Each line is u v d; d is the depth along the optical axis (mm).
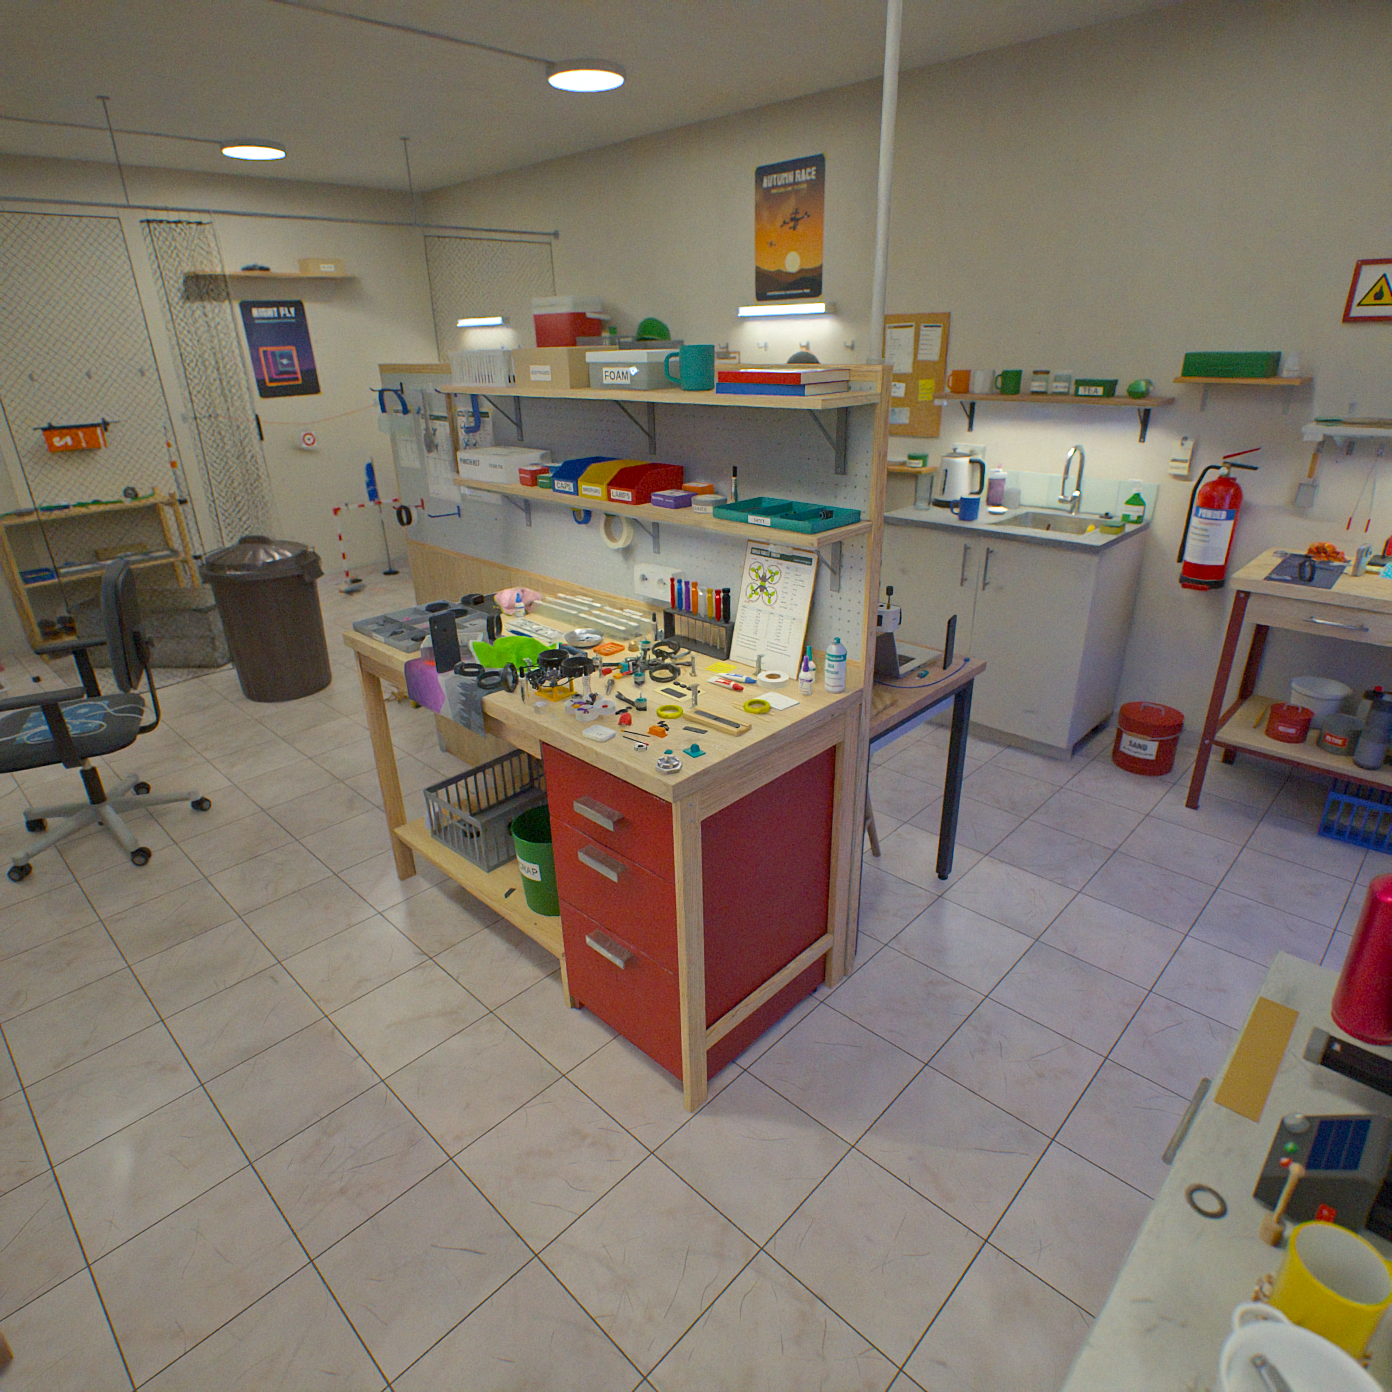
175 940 2514
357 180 5476
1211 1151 967
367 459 6206
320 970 2379
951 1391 1393
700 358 1823
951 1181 1741
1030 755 3464
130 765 3584
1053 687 3282
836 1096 1944
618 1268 1595
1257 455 3027
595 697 1818
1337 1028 1130
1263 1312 753
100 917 2624
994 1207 1686
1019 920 2504
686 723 1791
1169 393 3160
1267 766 3301
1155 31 2857
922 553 3502
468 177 5495
